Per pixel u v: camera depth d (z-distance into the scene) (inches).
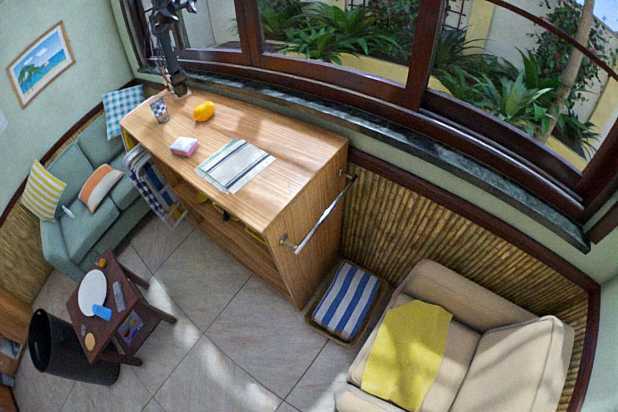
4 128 19.81
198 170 26.60
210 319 49.17
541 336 18.13
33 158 35.17
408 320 34.05
